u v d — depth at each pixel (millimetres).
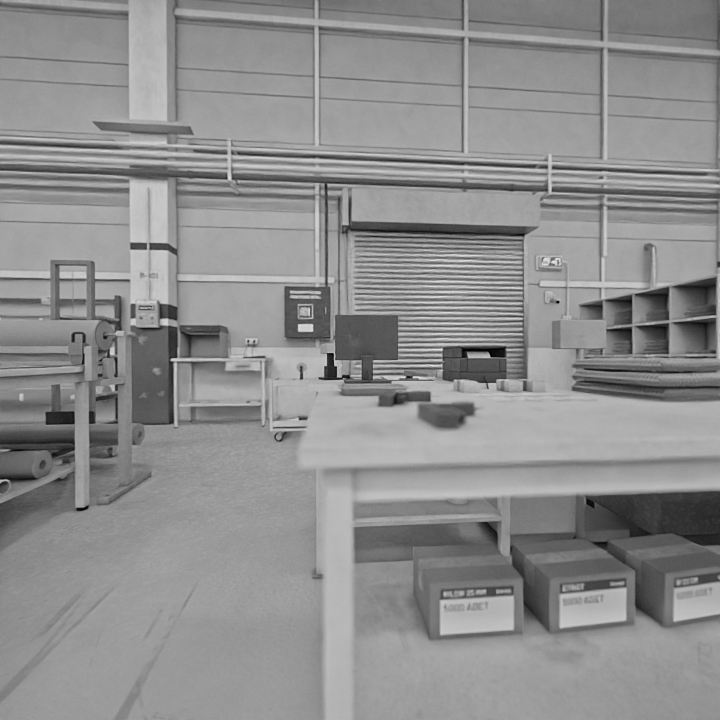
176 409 4817
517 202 5355
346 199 5200
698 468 566
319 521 1553
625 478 555
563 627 936
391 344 1644
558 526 1810
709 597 978
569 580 938
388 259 5555
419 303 5601
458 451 491
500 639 915
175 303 5300
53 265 3285
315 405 879
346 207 5201
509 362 5731
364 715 721
